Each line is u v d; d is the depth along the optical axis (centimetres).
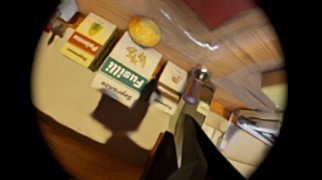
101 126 33.4
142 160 36.4
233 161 48.1
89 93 33.1
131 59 28.8
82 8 27.4
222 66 24.5
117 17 25.4
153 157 10.8
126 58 28.3
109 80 26.5
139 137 36.8
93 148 31.3
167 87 32.6
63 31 31.7
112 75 26.8
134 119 36.9
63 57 31.3
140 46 29.9
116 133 34.6
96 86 25.3
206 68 27.8
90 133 32.1
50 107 28.9
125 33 28.5
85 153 26.7
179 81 33.9
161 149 11.3
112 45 35.1
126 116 36.1
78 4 26.2
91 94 33.3
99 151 31.6
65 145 24.7
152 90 32.6
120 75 27.5
